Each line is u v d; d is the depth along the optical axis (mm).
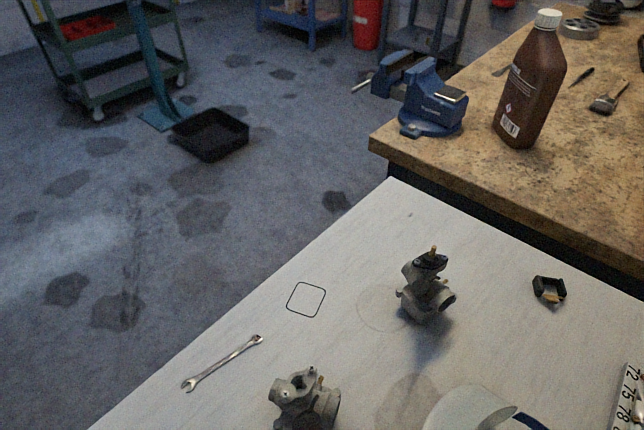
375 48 3447
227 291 1669
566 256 706
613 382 496
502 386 493
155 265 1767
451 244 659
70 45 2254
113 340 1511
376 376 502
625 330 547
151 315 1588
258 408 474
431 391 488
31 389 1380
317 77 3075
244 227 1933
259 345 532
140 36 2294
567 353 523
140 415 469
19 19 3342
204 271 1743
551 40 707
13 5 3271
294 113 2693
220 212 2008
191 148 2328
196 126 2504
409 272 543
